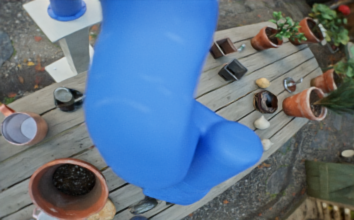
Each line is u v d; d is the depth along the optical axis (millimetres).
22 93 1048
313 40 708
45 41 1115
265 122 621
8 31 1008
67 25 484
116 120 108
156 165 130
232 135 197
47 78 1115
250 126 655
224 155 182
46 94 432
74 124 453
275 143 698
